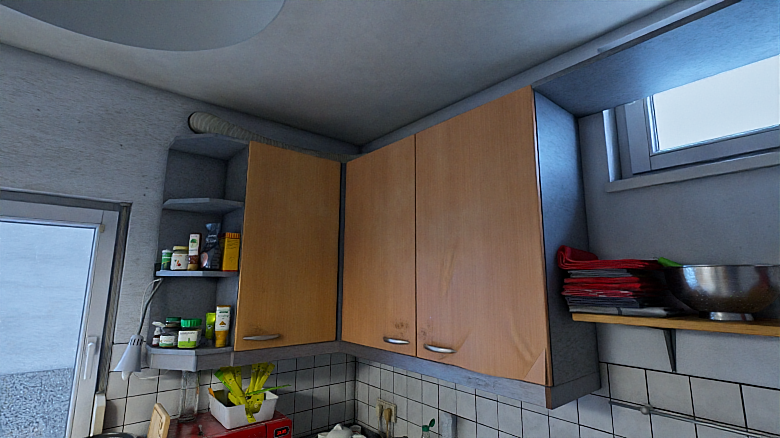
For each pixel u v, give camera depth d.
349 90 1.679
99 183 1.489
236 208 1.586
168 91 1.696
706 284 0.829
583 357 1.112
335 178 1.837
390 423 1.865
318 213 1.750
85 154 1.473
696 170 1.034
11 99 1.355
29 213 1.383
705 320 0.838
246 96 1.740
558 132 1.201
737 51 0.935
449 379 1.229
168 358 1.384
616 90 1.127
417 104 1.807
